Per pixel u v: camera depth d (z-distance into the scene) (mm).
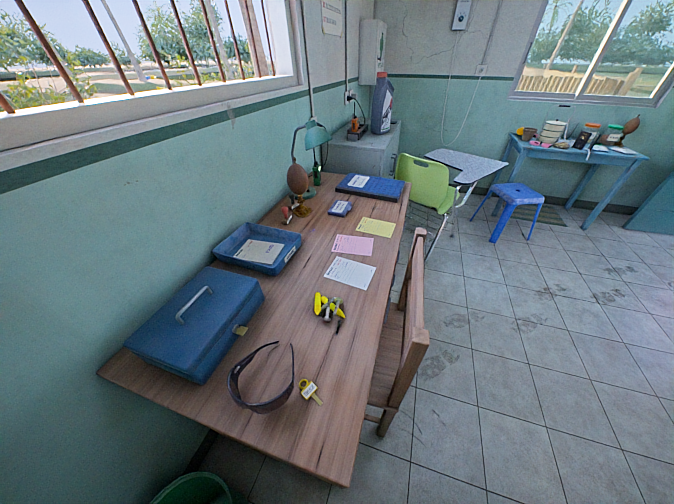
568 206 2503
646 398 1115
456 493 877
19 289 391
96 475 562
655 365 1237
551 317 1477
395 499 867
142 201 556
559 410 1084
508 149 2340
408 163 1602
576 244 2052
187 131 631
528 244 2053
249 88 856
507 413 1078
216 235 802
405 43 2118
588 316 1480
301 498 869
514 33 1876
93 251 482
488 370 1229
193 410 459
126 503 652
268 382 500
